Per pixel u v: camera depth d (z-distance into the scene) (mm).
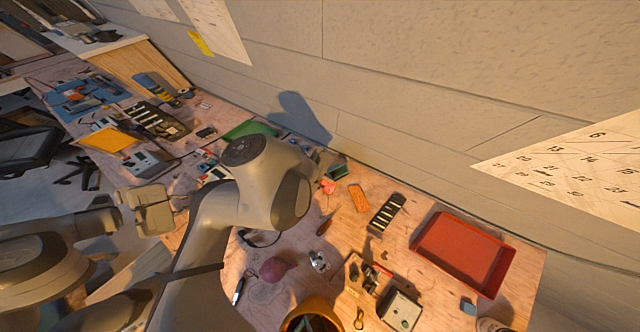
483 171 322
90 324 353
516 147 249
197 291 174
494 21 158
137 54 705
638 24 123
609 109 166
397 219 490
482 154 293
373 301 383
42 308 814
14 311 267
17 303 255
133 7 546
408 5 181
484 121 243
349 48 260
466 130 270
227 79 628
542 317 866
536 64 167
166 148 708
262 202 176
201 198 215
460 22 171
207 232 210
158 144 724
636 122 162
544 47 155
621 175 206
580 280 473
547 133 212
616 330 642
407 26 198
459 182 394
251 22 325
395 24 202
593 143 194
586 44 142
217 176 543
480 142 275
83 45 645
